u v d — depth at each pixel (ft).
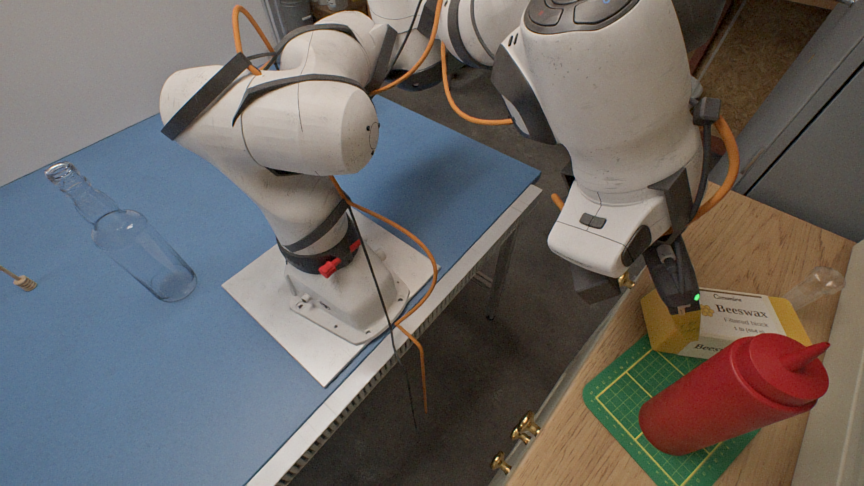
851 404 1.153
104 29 2.935
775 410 0.829
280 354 2.049
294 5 9.309
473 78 8.391
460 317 4.802
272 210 1.619
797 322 1.357
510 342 4.583
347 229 1.949
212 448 1.773
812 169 1.774
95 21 2.874
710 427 1.001
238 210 2.721
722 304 1.401
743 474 1.205
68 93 2.959
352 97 1.292
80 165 3.068
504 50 1.024
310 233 1.728
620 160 0.840
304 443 1.787
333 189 1.753
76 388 1.958
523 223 5.750
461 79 8.375
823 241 1.767
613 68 0.694
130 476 1.709
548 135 0.991
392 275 2.281
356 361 2.016
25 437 1.819
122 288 2.331
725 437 1.011
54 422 1.858
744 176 1.991
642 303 1.558
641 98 0.725
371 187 2.840
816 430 1.216
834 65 1.544
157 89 3.410
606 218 0.942
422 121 3.346
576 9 0.685
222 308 2.230
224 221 2.658
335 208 1.736
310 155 1.313
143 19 3.088
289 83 1.283
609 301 4.899
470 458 3.832
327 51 1.554
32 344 2.114
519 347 4.542
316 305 2.144
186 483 1.688
